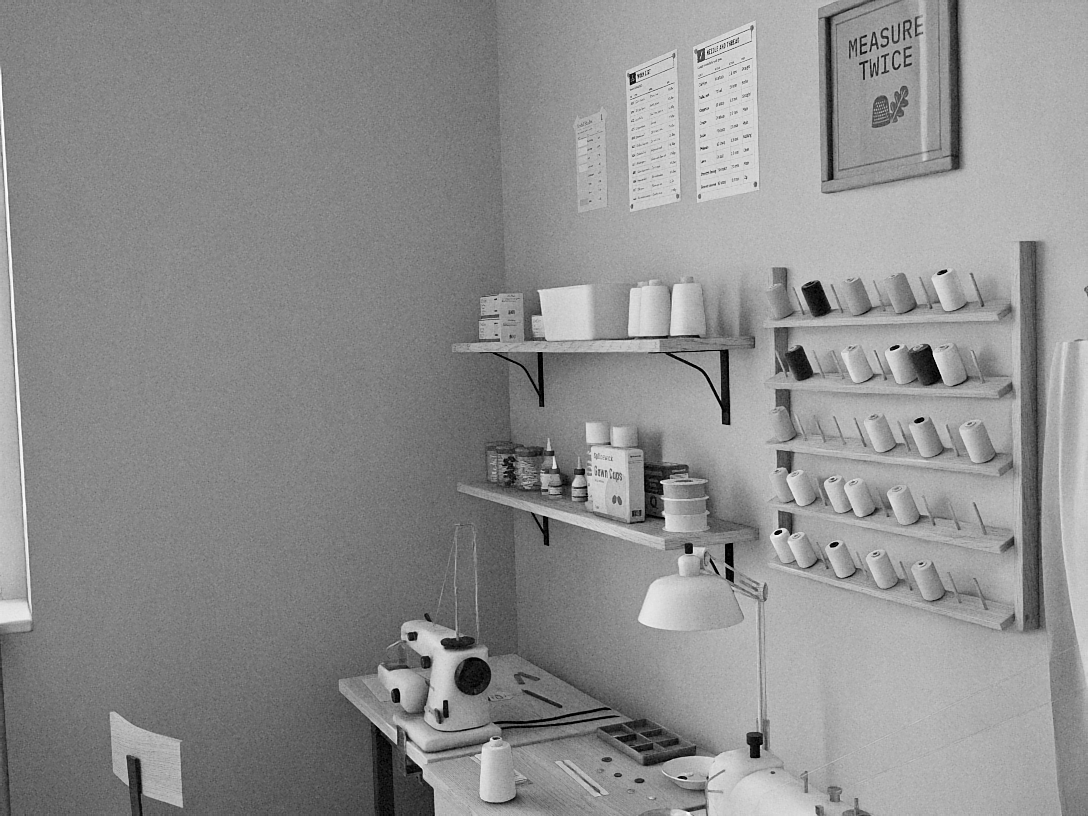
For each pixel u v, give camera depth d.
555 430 3.034
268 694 3.048
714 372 2.363
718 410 2.357
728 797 1.598
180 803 2.417
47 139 2.789
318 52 3.037
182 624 2.955
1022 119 1.641
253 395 3.004
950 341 1.785
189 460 2.947
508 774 2.187
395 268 3.141
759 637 2.061
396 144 3.129
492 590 3.288
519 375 3.218
